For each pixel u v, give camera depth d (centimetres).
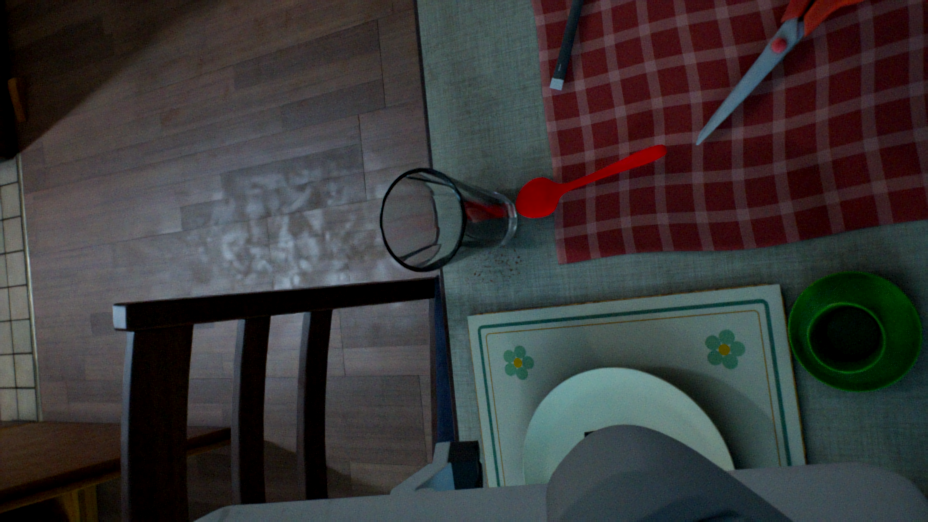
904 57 59.0
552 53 74.0
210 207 207.8
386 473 179.7
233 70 201.8
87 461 177.2
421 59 81.9
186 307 87.4
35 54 247.9
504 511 22.2
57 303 245.6
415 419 175.0
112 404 232.5
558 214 74.1
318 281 188.8
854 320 60.2
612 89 71.0
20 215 255.2
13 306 258.8
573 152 73.1
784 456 63.9
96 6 230.9
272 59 194.6
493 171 77.7
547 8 74.1
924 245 58.7
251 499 96.6
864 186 60.6
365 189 180.5
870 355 58.5
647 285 69.9
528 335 75.8
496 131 77.4
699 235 67.3
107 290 232.1
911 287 59.2
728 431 66.2
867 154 60.5
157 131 218.2
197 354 212.2
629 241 70.6
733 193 65.7
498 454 77.9
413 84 172.7
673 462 12.3
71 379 242.9
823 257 62.3
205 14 206.7
